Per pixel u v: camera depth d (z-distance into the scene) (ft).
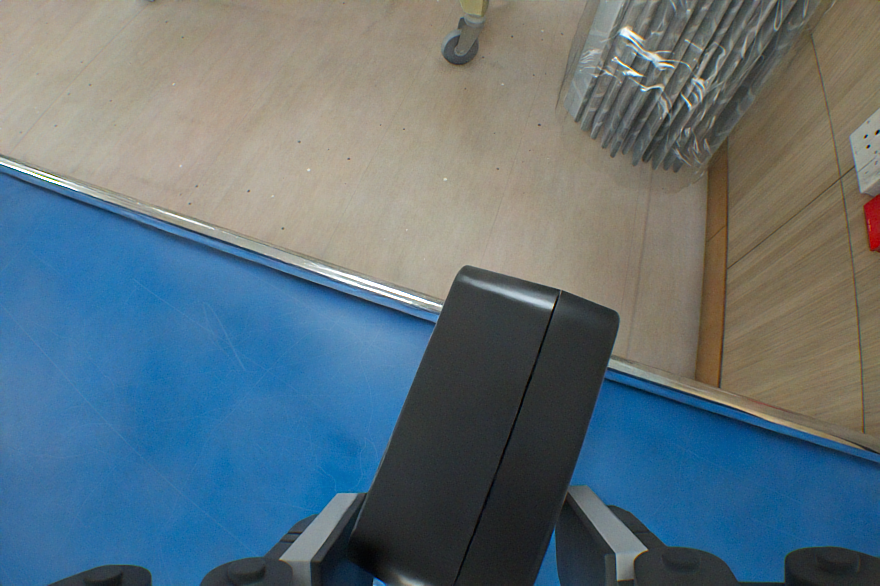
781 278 2.543
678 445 0.757
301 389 0.783
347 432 0.750
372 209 3.804
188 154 4.035
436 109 4.320
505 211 3.828
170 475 0.709
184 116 4.246
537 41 4.827
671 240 3.754
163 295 0.862
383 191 3.886
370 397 0.779
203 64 4.583
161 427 0.746
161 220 1.445
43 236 0.912
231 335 0.828
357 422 0.758
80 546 0.650
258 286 0.879
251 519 0.682
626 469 0.736
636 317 3.443
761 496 0.722
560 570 0.290
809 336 2.148
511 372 0.246
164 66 4.578
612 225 3.800
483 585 0.213
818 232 2.294
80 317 0.835
